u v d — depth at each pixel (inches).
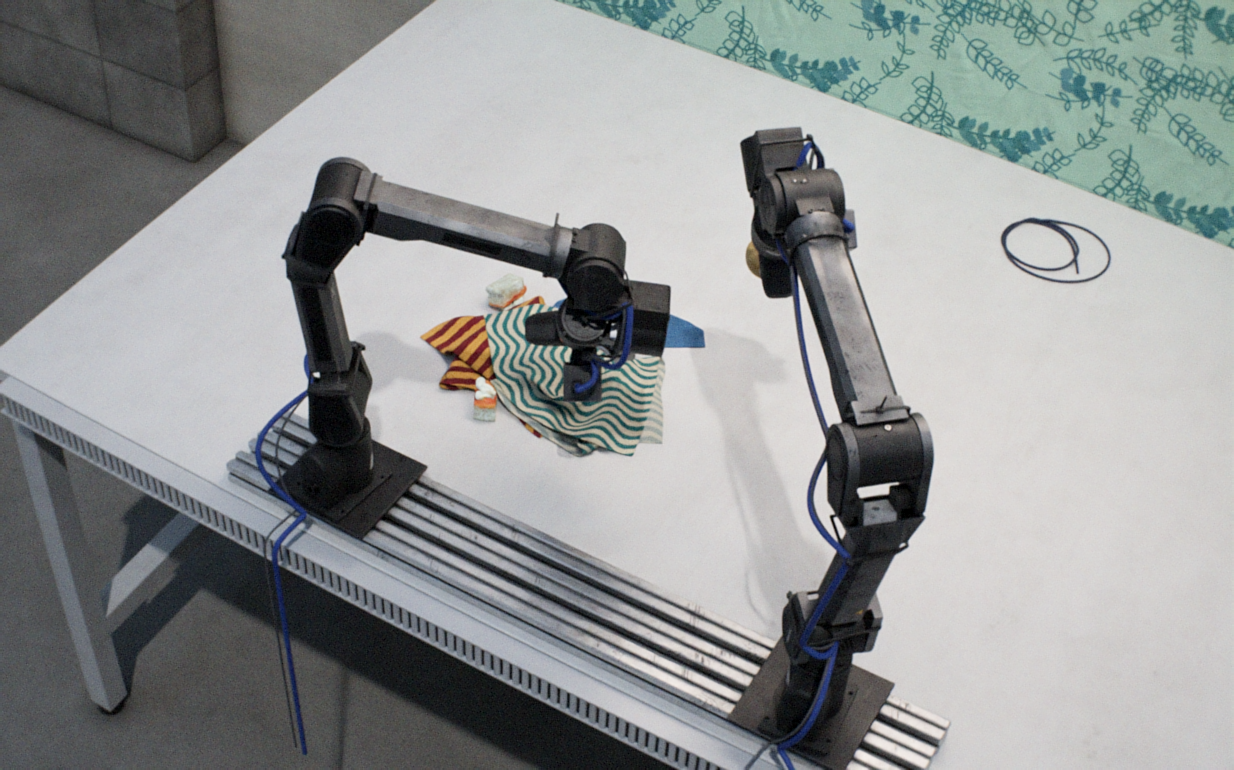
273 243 95.09
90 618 101.60
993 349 91.22
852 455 59.17
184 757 106.37
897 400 60.36
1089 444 86.29
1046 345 91.66
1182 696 74.75
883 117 106.58
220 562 118.26
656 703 73.74
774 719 71.36
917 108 105.15
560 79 107.96
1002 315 93.29
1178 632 77.47
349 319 90.75
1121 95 96.90
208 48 146.53
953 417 87.31
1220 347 92.27
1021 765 71.90
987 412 87.68
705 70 109.44
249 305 91.25
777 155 67.07
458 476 82.92
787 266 71.30
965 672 75.50
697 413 86.74
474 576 77.03
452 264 94.35
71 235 143.53
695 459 84.41
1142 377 90.16
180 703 109.40
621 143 103.19
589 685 74.44
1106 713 74.00
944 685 74.94
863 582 63.59
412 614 77.13
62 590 100.12
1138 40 94.15
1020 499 83.32
